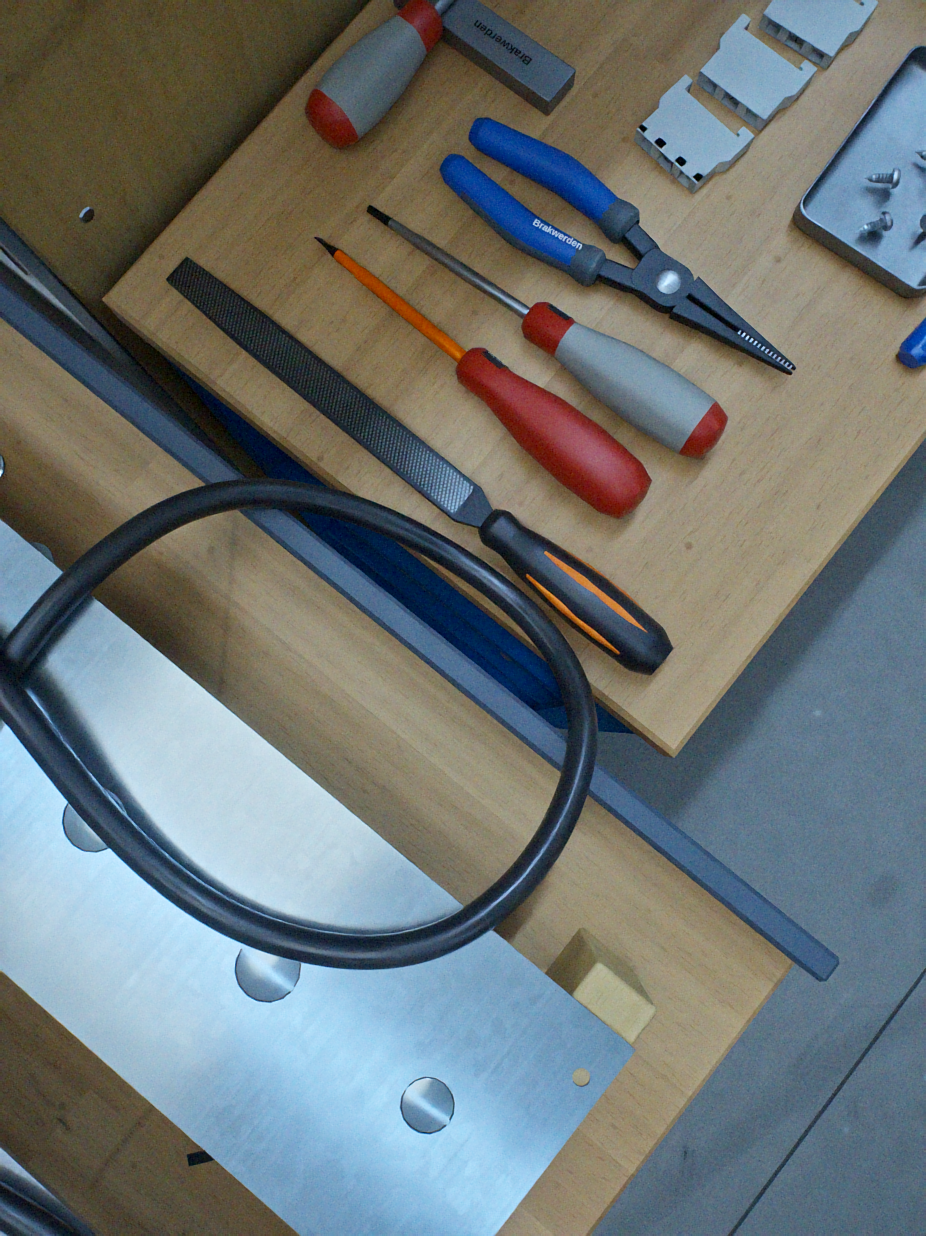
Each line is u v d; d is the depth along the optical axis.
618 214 0.459
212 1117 0.364
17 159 0.402
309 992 0.369
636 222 0.472
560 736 0.409
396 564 0.740
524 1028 0.367
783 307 0.471
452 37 0.480
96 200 0.458
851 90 0.484
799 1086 1.283
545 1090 0.365
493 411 0.453
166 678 0.384
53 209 0.438
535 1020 0.368
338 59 0.458
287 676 0.452
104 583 0.458
